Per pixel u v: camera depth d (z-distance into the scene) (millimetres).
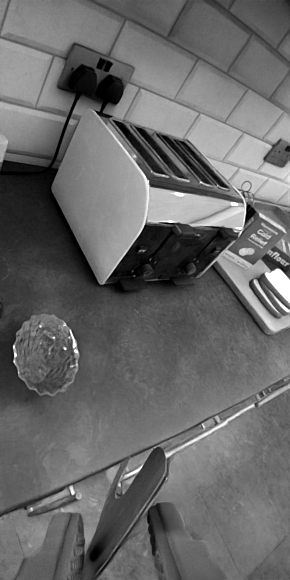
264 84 807
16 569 927
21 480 323
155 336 547
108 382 448
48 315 478
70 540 98
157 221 474
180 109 777
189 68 692
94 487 1205
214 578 68
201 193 526
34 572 80
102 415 412
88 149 562
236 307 720
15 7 478
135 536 1142
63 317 487
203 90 754
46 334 455
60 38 545
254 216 748
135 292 599
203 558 78
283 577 1225
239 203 590
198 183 543
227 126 888
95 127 543
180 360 536
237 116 867
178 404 475
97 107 686
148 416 440
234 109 847
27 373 405
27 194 651
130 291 595
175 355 539
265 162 1099
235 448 1609
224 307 698
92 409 411
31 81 588
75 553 94
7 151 689
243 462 1571
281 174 1199
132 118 744
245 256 800
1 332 426
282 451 1729
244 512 1386
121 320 537
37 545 999
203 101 781
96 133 541
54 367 427
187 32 619
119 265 528
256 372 603
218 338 619
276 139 1015
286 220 1301
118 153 498
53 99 634
